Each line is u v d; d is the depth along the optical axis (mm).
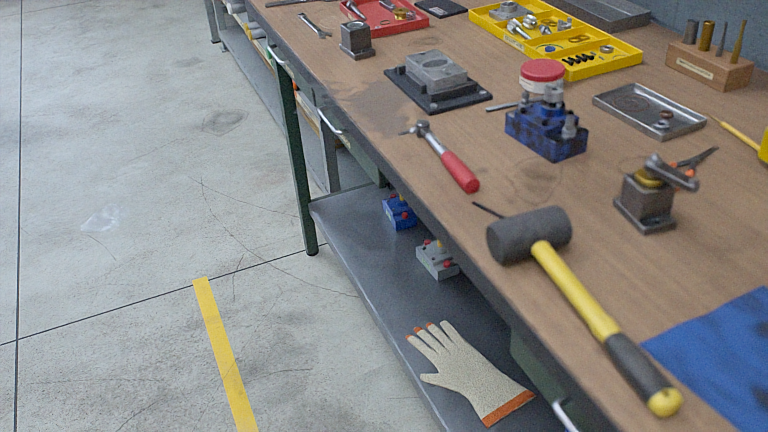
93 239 2535
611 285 850
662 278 854
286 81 1987
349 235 2088
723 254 883
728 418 684
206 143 3068
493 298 884
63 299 2274
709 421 684
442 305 1814
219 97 3443
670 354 754
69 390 1954
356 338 2040
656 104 1208
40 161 3034
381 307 1823
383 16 1655
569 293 806
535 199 1008
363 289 1886
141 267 2382
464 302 1818
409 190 1067
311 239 2328
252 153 2968
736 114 1168
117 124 3276
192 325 2132
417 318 1781
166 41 4116
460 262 955
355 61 1459
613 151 1100
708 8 1381
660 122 1144
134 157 3008
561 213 884
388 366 1944
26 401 1932
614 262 884
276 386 1913
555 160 1078
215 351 2035
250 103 3365
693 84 1268
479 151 1128
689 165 1045
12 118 3401
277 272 2311
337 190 2455
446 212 997
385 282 1903
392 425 1782
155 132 3185
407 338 1720
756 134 1112
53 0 4904
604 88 1280
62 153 3080
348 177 2538
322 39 1572
